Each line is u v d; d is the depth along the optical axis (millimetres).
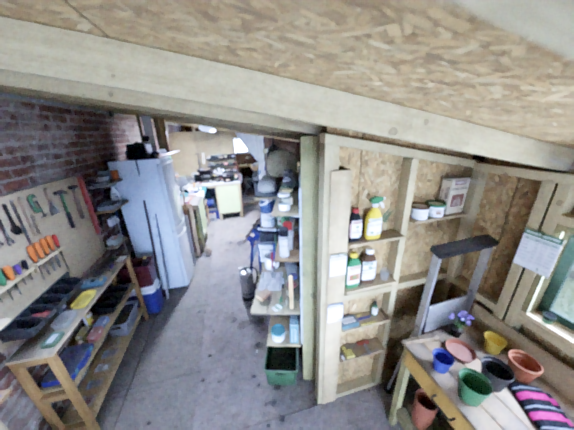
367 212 1372
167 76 533
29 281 1433
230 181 5470
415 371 1301
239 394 1879
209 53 503
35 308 1397
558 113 531
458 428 1049
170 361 2177
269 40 393
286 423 1676
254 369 2079
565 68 322
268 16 316
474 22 257
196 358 2201
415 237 1541
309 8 283
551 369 1079
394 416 1585
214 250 4253
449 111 693
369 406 1760
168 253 2991
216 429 1653
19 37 447
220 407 1791
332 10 280
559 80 363
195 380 2000
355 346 1725
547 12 90
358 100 665
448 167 1411
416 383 1677
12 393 1267
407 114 718
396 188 1366
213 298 3008
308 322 1738
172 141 5399
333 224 1237
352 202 1322
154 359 2201
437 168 1393
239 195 5636
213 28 377
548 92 419
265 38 387
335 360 1637
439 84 477
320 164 1174
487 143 839
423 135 759
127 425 1687
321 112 650
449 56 349
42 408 1406
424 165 1361
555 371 1064
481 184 1366
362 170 1268
